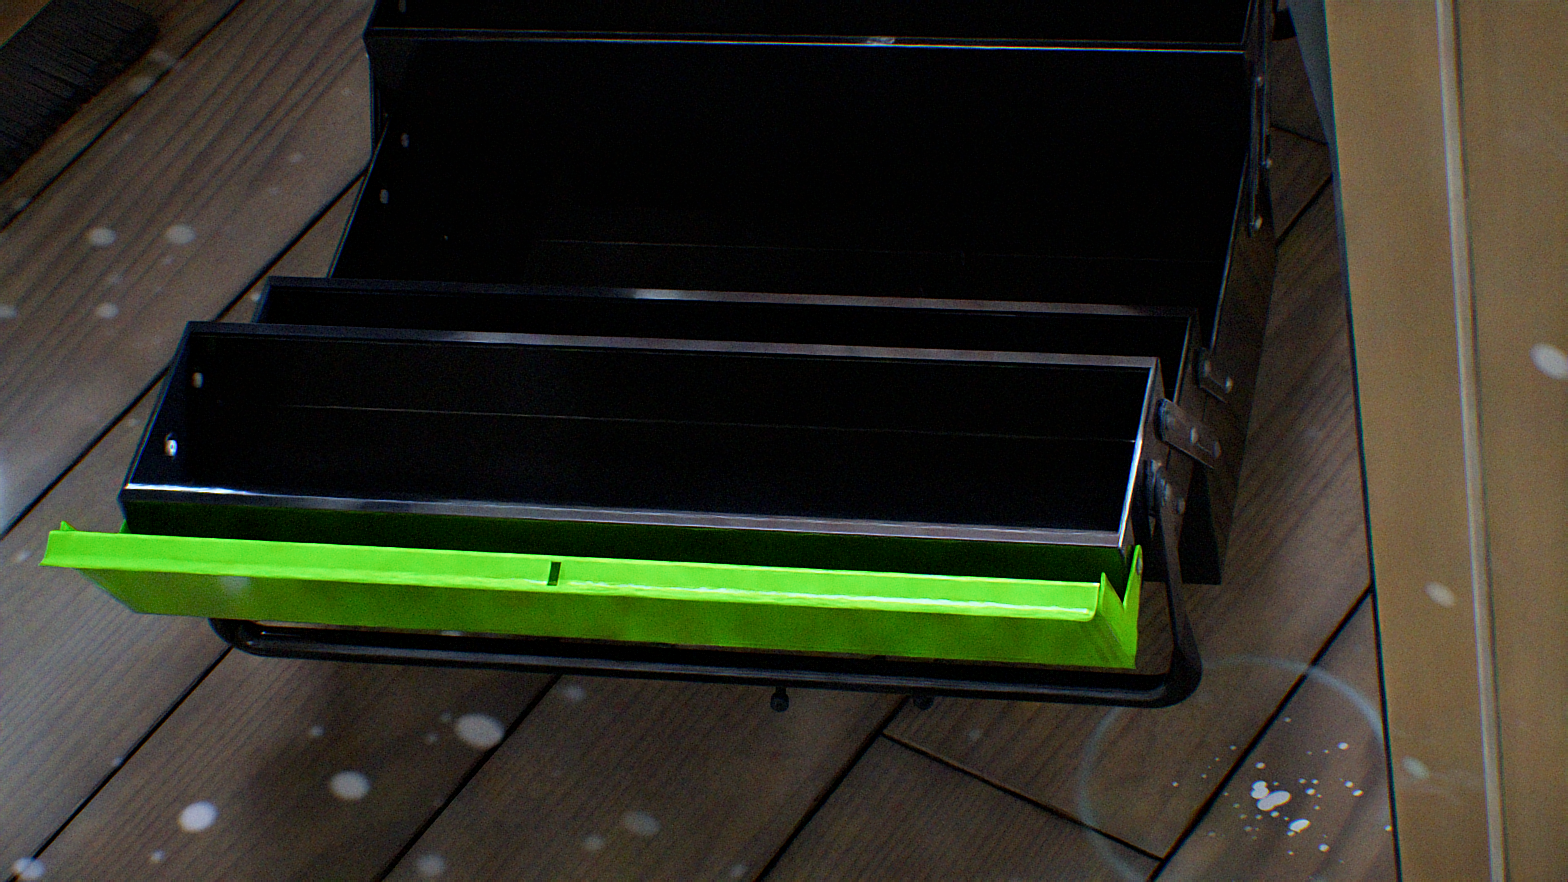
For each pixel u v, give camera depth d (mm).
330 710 1900
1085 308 1780
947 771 1821
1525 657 568
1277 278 1989
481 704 1888
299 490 1780
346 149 2155
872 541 1646
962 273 2023
